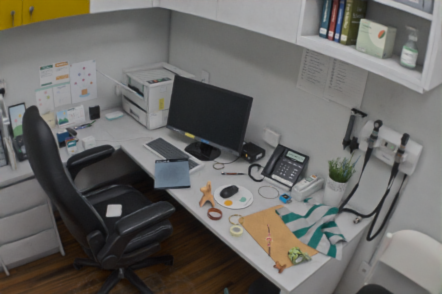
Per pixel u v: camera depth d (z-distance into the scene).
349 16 1.209
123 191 1.947
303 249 1.420
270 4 1.371
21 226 1.810
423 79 0.967
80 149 1.967
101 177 2.702
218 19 1.634
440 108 1.215
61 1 1.581
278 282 1.260
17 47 1.820
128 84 2.336
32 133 1.183
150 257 2.078
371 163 1.563
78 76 2.212
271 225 1.546
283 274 1.297
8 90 1.897
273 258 1.367
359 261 1.741
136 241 1.617
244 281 2.120
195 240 2.416
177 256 2.266
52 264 2.032
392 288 1.586
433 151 1.287
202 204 1.616
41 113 2.135
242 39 2.002
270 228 1.528
